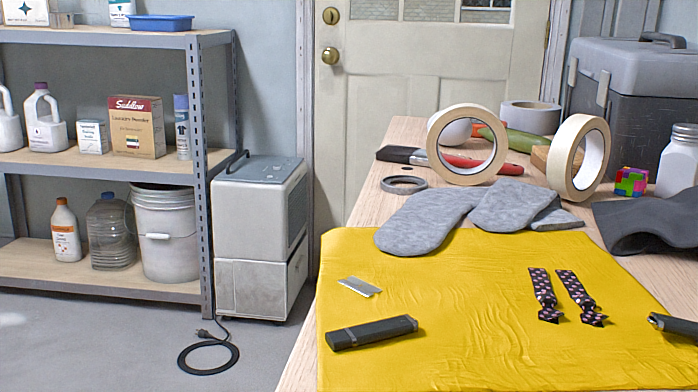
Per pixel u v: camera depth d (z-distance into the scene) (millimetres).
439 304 499
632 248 613
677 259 600
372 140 2261
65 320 2136
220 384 1808
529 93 2123
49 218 2566
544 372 409
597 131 753
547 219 679
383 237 612
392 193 779
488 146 1044
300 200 2165
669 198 720
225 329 2058
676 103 804
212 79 2275
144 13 2235
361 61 2174
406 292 518
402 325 447
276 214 1975
